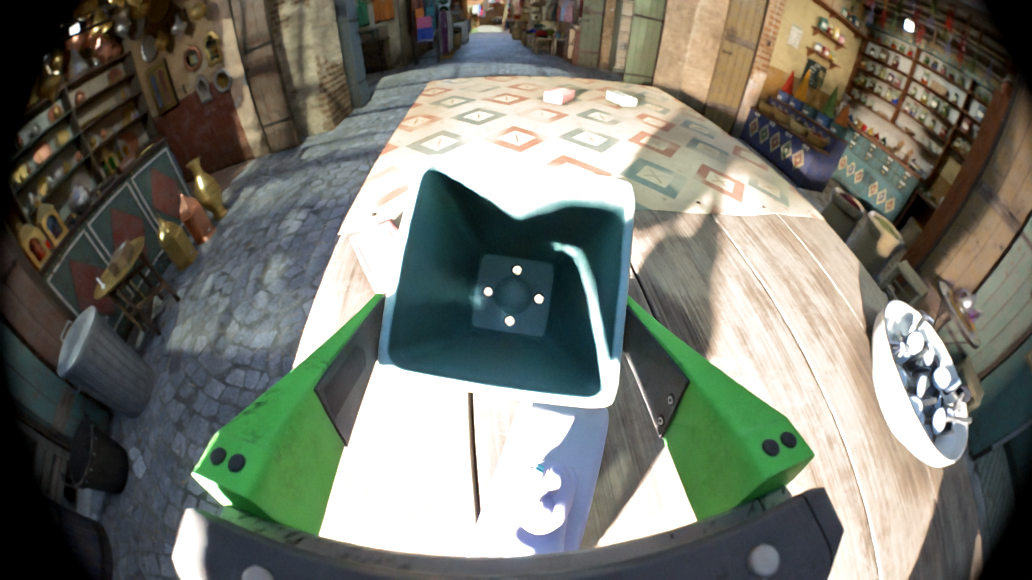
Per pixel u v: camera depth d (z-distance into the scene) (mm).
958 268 699
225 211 1708
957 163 1047
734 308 284
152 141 1557
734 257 338
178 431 679
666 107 783
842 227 1567
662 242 347
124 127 1107
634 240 346
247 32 1442
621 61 4960
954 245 721
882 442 162
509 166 114
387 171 441
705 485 58
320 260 1392
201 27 1166
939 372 152
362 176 1968
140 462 497
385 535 146
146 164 979
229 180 2140
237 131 2146
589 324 139
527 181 122
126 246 728
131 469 449
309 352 232
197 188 1402
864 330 263
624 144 537
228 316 1110
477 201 147
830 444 176
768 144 2644
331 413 67
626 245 112
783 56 2209
